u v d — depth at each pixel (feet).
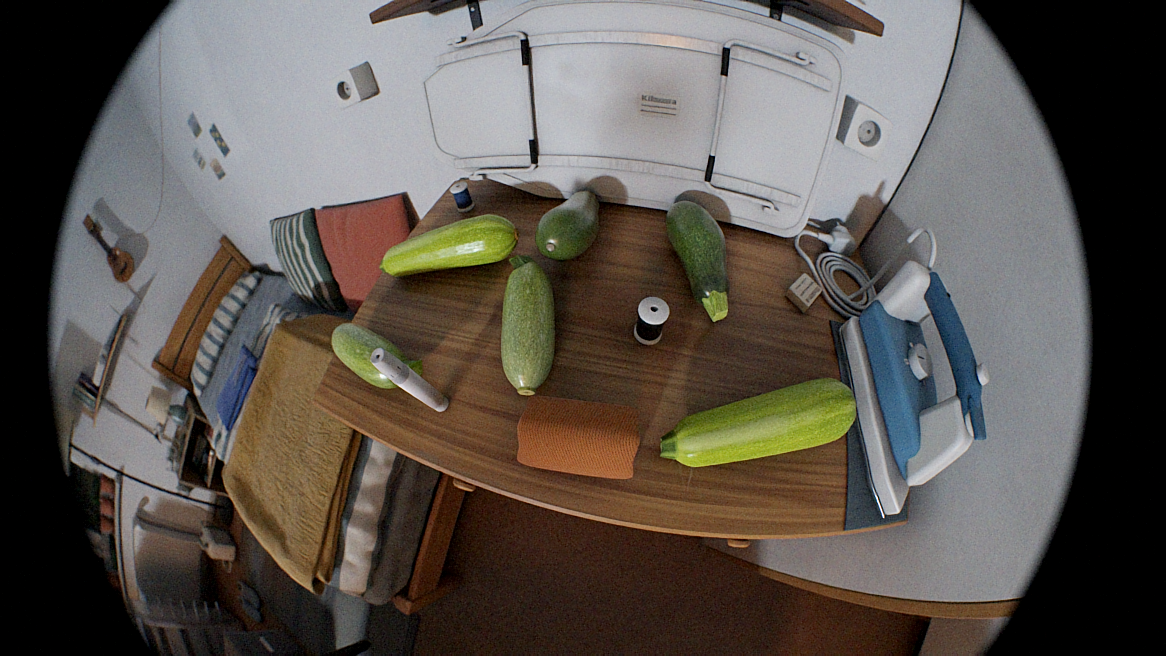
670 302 1.018
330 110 1.169
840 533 0.545
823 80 0.544
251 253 3.430
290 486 1.420
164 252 1.644
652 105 0.904
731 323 0.956
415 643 2.101
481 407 0.880
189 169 1.388
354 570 1.295
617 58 0.788
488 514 3.077
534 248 1.207
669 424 0.809
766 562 1.396
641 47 0.730
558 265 1.145
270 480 1.427
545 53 0.820
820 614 1.770
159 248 1.497
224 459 1.605
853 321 0.787
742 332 0.935
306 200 2.006
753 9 0.488
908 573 0.345
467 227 1.022
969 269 0.374
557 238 0.919
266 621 1.627
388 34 0.776
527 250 1.204
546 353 0.820
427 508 2.202
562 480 0.757
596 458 0.638
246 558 2.246
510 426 0.845
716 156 0.982
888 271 0.914
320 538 1.235
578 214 0.951
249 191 1.910
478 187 1.523
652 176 1.140
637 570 2.628
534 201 1.387
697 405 0.828
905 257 0.776
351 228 1.884
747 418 0.636
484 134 1.152
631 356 0.927
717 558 2.565
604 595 2.505
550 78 0.904
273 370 1.876
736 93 0.756
